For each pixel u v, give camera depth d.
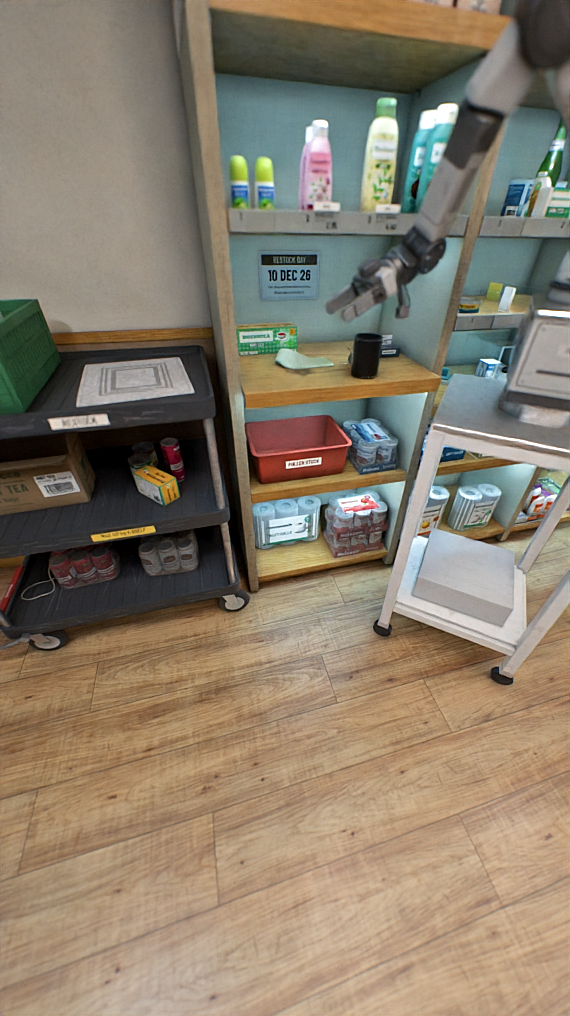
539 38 0.489
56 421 0.814
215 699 1.210
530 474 1.585
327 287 1.273
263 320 1.283
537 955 0.797
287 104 0.974
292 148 1.029
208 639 1.382
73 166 0.953
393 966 0.782
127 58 0.869
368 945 0.804
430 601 1.268
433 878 0.888
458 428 0.830
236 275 1.180
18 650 1.333
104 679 1.255
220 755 1.084
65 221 1.012
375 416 1.551
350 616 1.474
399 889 0.872
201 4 0.595
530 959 0.793
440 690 1.247
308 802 1.000
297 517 1.557
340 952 0.795
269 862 0.905
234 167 0.766
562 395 0.774
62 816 0.967
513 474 1.675
